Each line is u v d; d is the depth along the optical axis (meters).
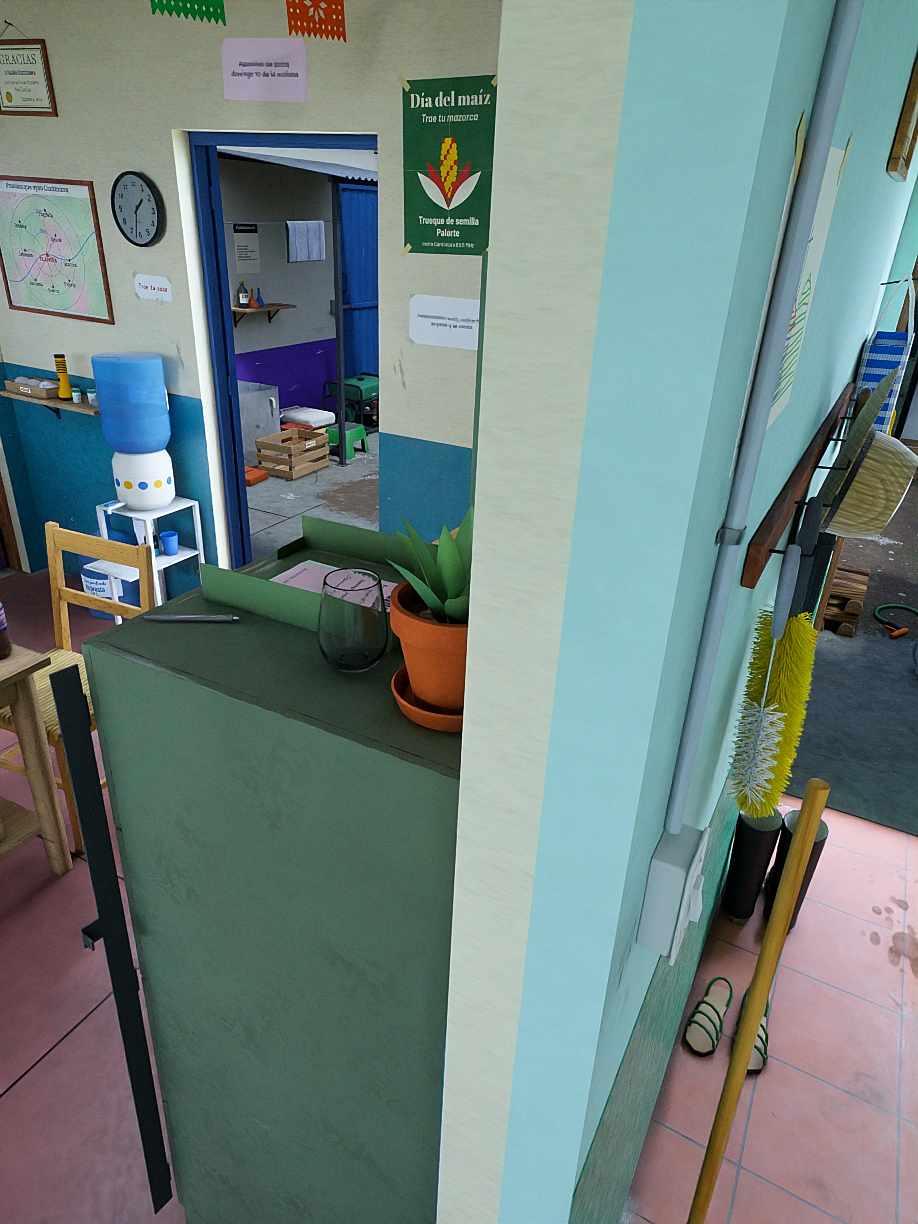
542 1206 0.858
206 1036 1.315
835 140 0.649
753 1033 1.039
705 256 0.447
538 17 0.443
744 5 0.400
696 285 0.454
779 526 0.931
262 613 1.150
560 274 0.487
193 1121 1.455
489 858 0.703
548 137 0.462
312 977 1.107
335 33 2.285
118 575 3.483
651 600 0.539
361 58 2.598
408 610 0.950
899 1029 2.107
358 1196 1.270
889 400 1.827
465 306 2.739
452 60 2.471
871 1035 2.086
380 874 0.956
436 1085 1.062
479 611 0.609
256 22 2.719
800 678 1.105
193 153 3.116
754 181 0.427
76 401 3.619
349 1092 1.171
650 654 0.554
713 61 0.413
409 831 0.904
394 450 3.091
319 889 1.024
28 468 4.190
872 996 2.190
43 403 3.642
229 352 3.512
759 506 0.842
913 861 2.661
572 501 0.539
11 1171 1.724
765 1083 1.956
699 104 0.423
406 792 0.882
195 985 1.270
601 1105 0.878
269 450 6.213
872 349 1.806
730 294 0.448
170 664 1.024
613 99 0.440
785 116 0.455
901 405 6.772
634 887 0.702
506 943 0.734
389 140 2.652
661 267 0.459
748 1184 1.756
